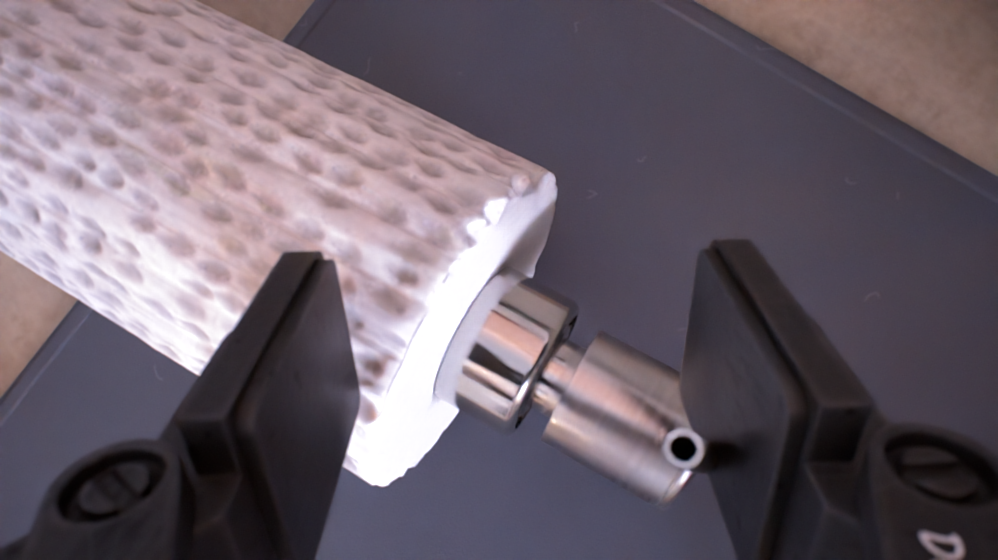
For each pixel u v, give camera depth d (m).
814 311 0.176
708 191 0.185
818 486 0.065
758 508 0.075
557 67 0.198
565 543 0.175
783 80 0.187
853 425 0.065
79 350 0.205
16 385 0.206
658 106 0.191
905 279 0.174
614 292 0.184
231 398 0.067
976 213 0.174
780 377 0.069
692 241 0.183
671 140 0.189
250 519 0.070
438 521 0.181
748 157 0.185
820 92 0.185
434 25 0.206
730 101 0.188
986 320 0.170
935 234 0.175
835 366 0.068
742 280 0.085
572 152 0.193
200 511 0.065
